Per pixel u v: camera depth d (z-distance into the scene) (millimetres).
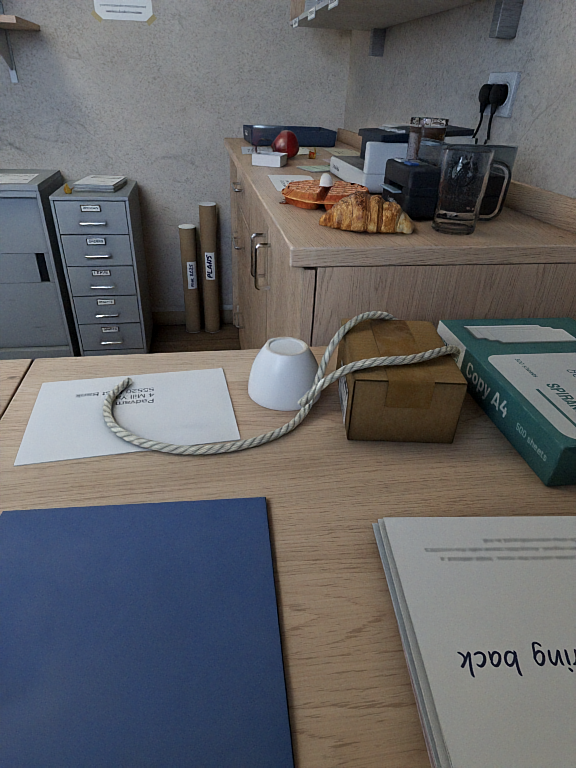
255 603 363
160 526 423
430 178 835
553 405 529
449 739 274
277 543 419
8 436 529
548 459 487
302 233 767
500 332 687
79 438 527
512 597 354
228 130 2113
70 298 1998
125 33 1883
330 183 962
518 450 536
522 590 359
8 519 423
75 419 556
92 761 275
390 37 1624
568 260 784
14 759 275
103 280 1982
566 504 473
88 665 320
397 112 1601
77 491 463
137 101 2003
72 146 2047
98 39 1879
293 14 1670
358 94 1965
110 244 1915
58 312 2054
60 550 397
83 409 573
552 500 477
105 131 2039
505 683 302
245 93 2052
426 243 745
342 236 761
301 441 542
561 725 283
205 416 571
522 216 942
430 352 535
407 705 312
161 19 1879
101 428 544
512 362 611
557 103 898
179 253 2350
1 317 2025
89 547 401
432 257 742
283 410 590
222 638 339
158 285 2413
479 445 548
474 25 1144
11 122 1969
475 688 299
